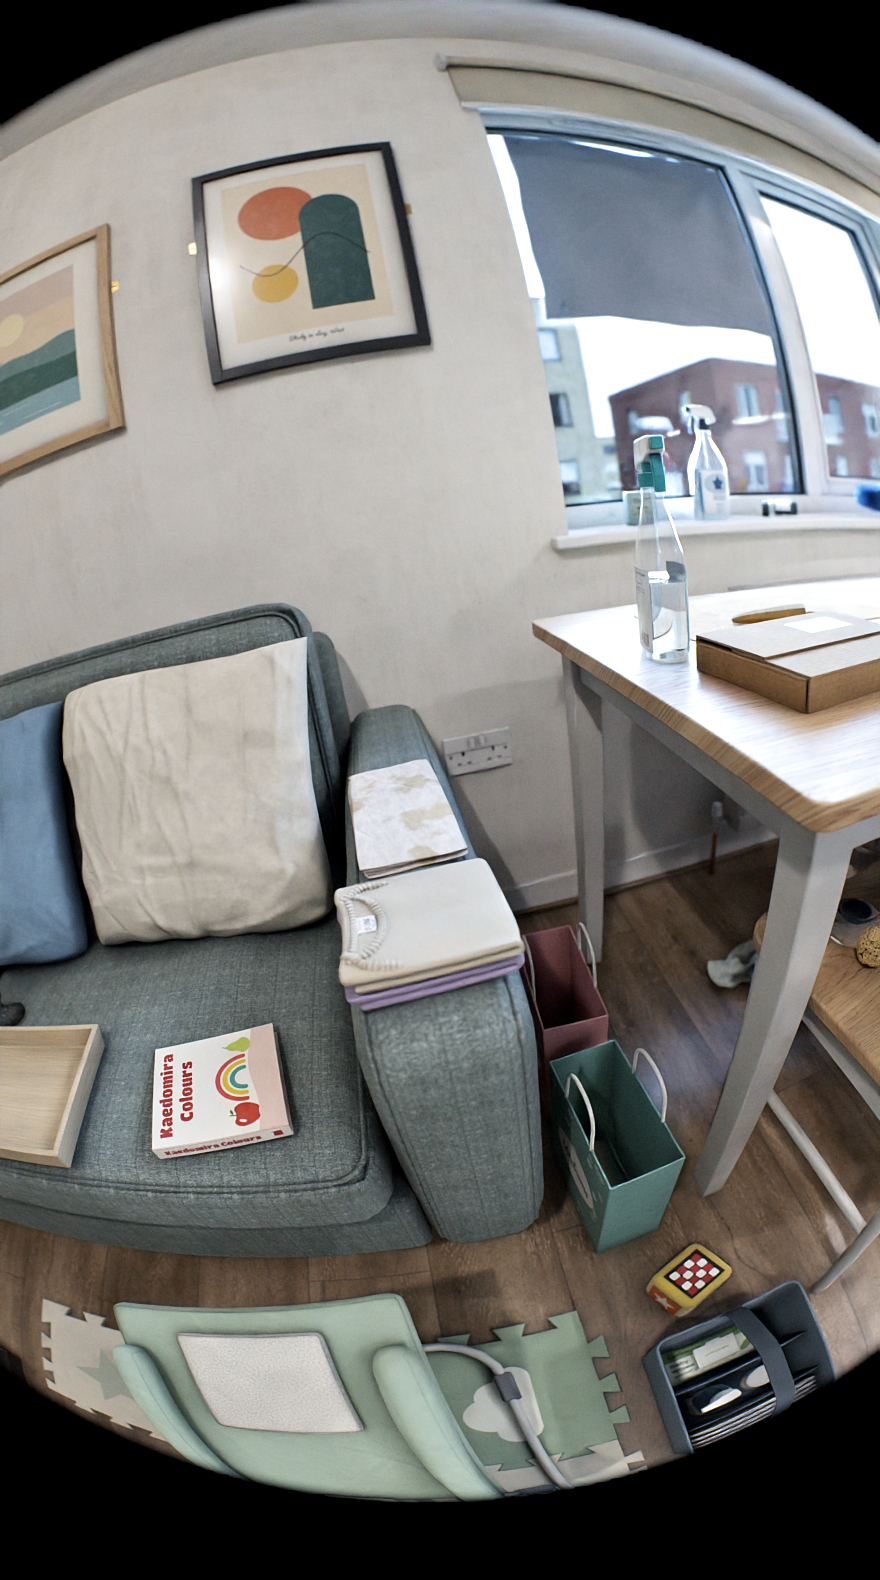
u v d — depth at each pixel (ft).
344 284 2.944
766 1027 1.675
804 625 2.050
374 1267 2.184
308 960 2.487
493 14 1.265
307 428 3.314
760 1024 1.717
